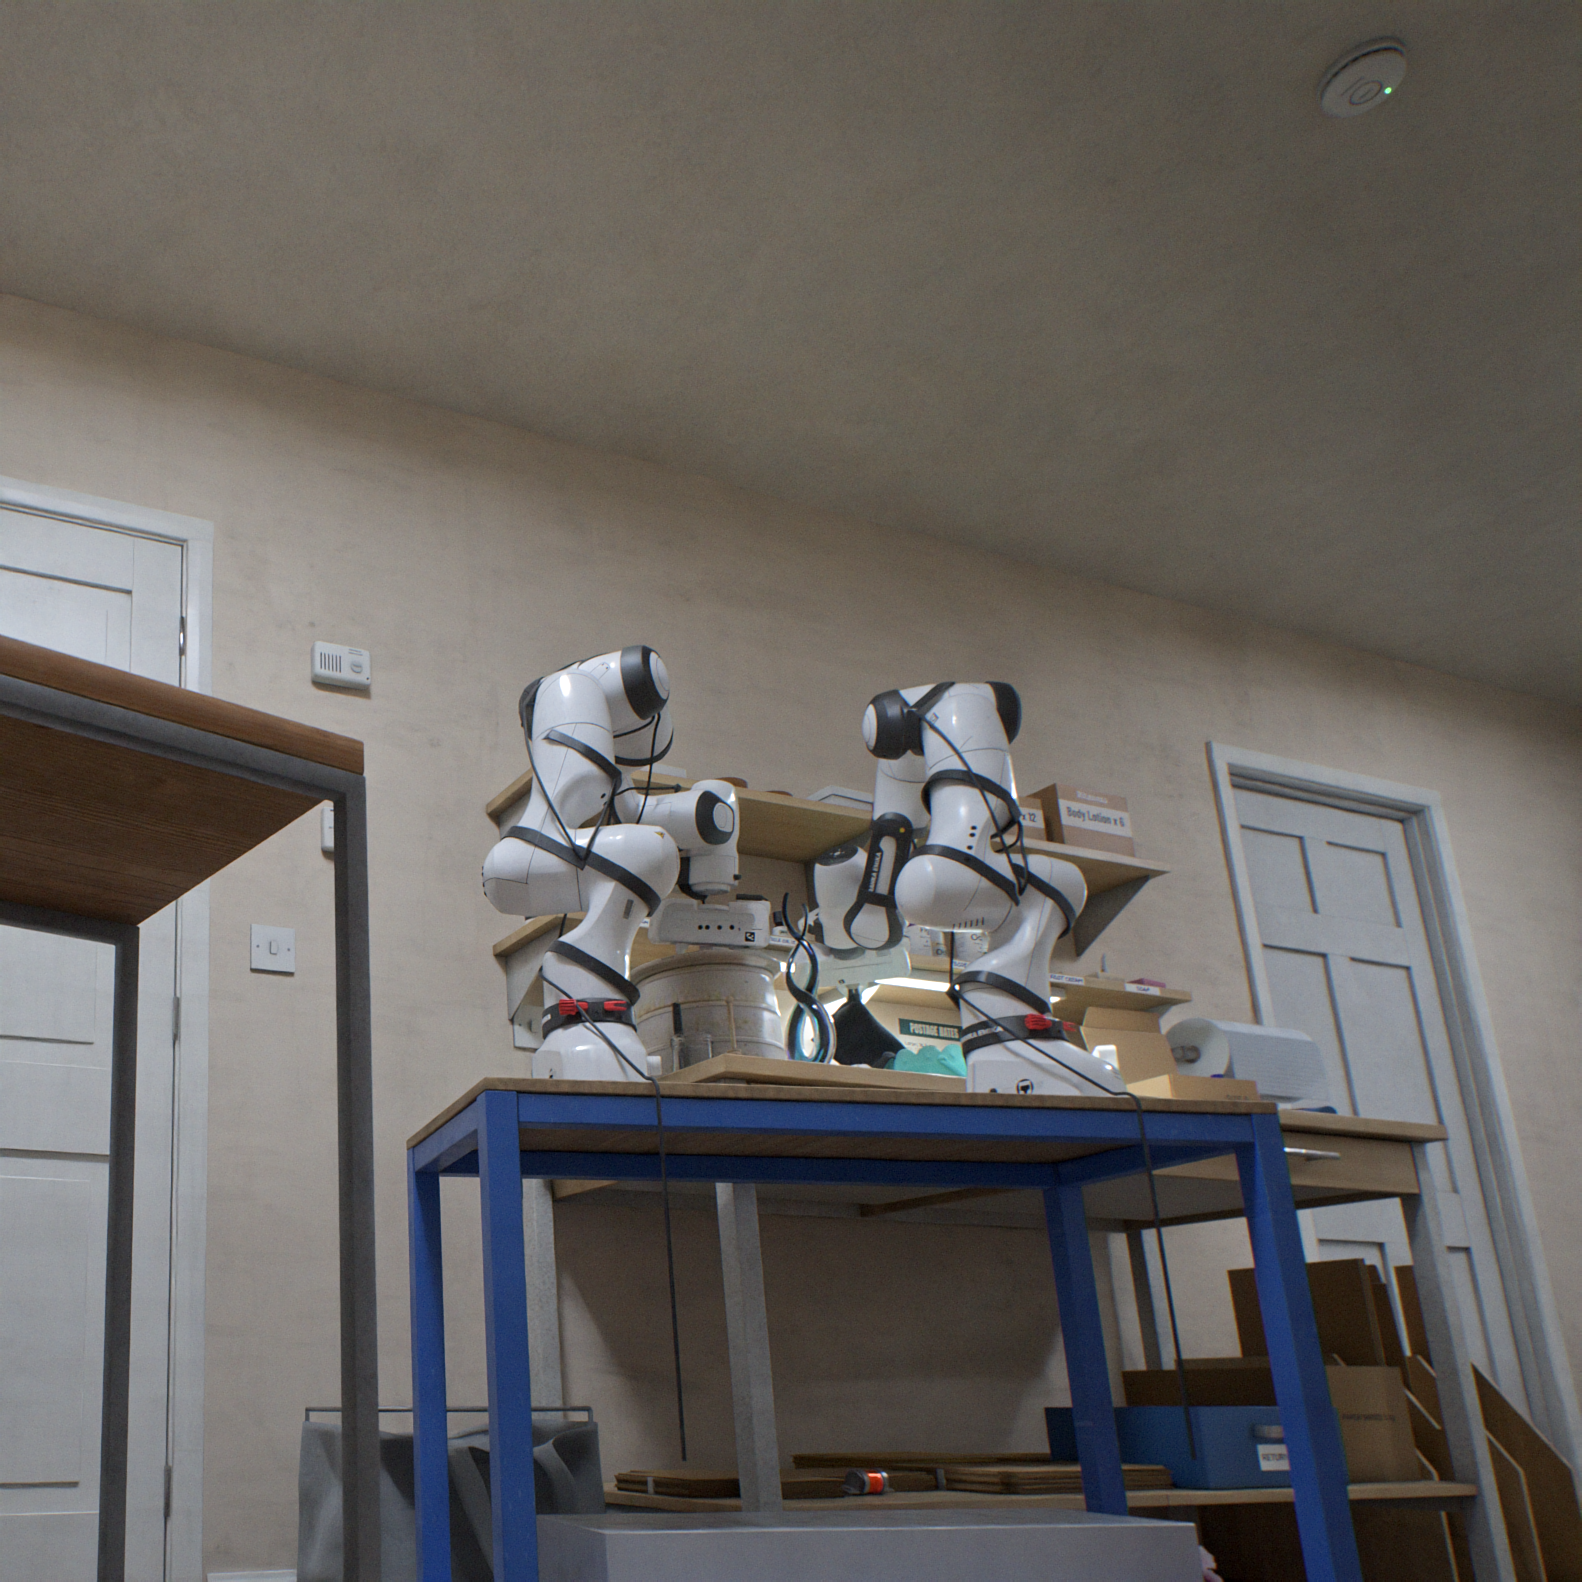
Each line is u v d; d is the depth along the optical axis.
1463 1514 2.368
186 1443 2.244
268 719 1.213
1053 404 2.941
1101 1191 2.531
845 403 2.940
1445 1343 2.414
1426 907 3.798
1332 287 2.629
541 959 2.549
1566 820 4.059
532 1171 1.875
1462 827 3.871
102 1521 1.486
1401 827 3.871
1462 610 3.702
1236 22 2.124
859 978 2.520
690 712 2.994
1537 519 3.319
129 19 2.127
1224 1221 3.186
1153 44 2.159
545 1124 1.534
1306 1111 2.371
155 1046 2.402
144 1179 2.340
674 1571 1.493
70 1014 2.369
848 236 2.518
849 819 2.770
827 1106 1.576
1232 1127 1.641
